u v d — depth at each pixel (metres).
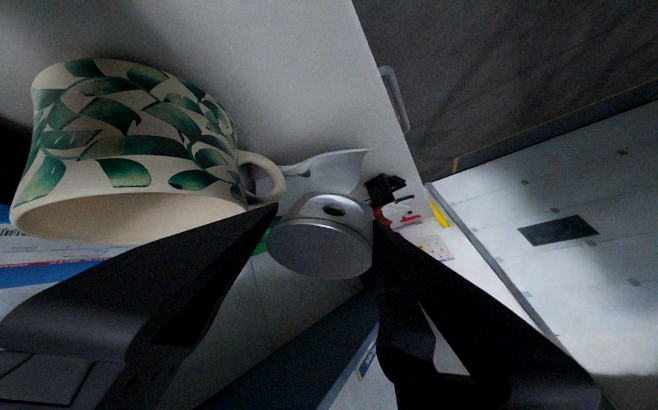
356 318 0.756
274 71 0.120
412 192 0.509
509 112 1.704
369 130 0.202
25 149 0.120
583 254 2.259
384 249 0.086
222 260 0.055
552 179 2.509
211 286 0.068
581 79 1.493
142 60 0.098
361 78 0.140
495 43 1.001
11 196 0.088
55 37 0.083
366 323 0.676
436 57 0.994
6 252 0.251
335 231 0.075
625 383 2.015
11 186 0.089
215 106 0.115
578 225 2.319
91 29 0.083
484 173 2.894
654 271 1.997
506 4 0.830
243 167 0.210
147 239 0.120
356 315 0.793
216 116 0.113
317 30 0.104
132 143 0.073
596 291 2.161
